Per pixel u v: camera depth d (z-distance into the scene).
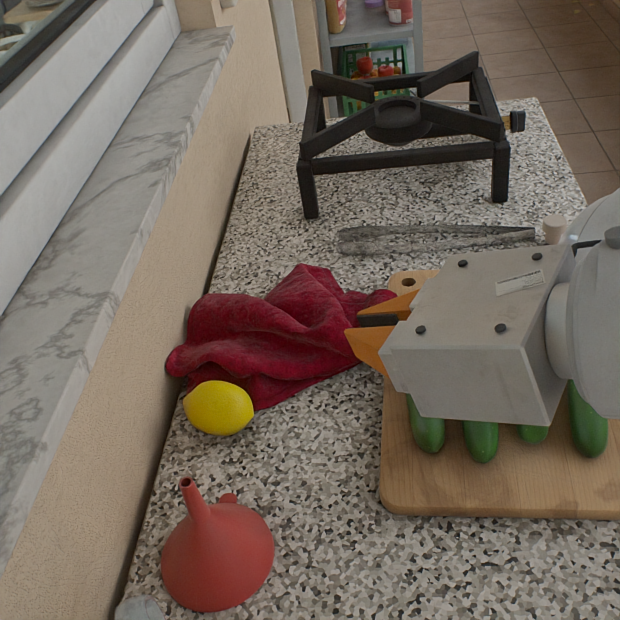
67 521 0.512
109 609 0.571
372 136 1.010
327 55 2.685
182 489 0.512
